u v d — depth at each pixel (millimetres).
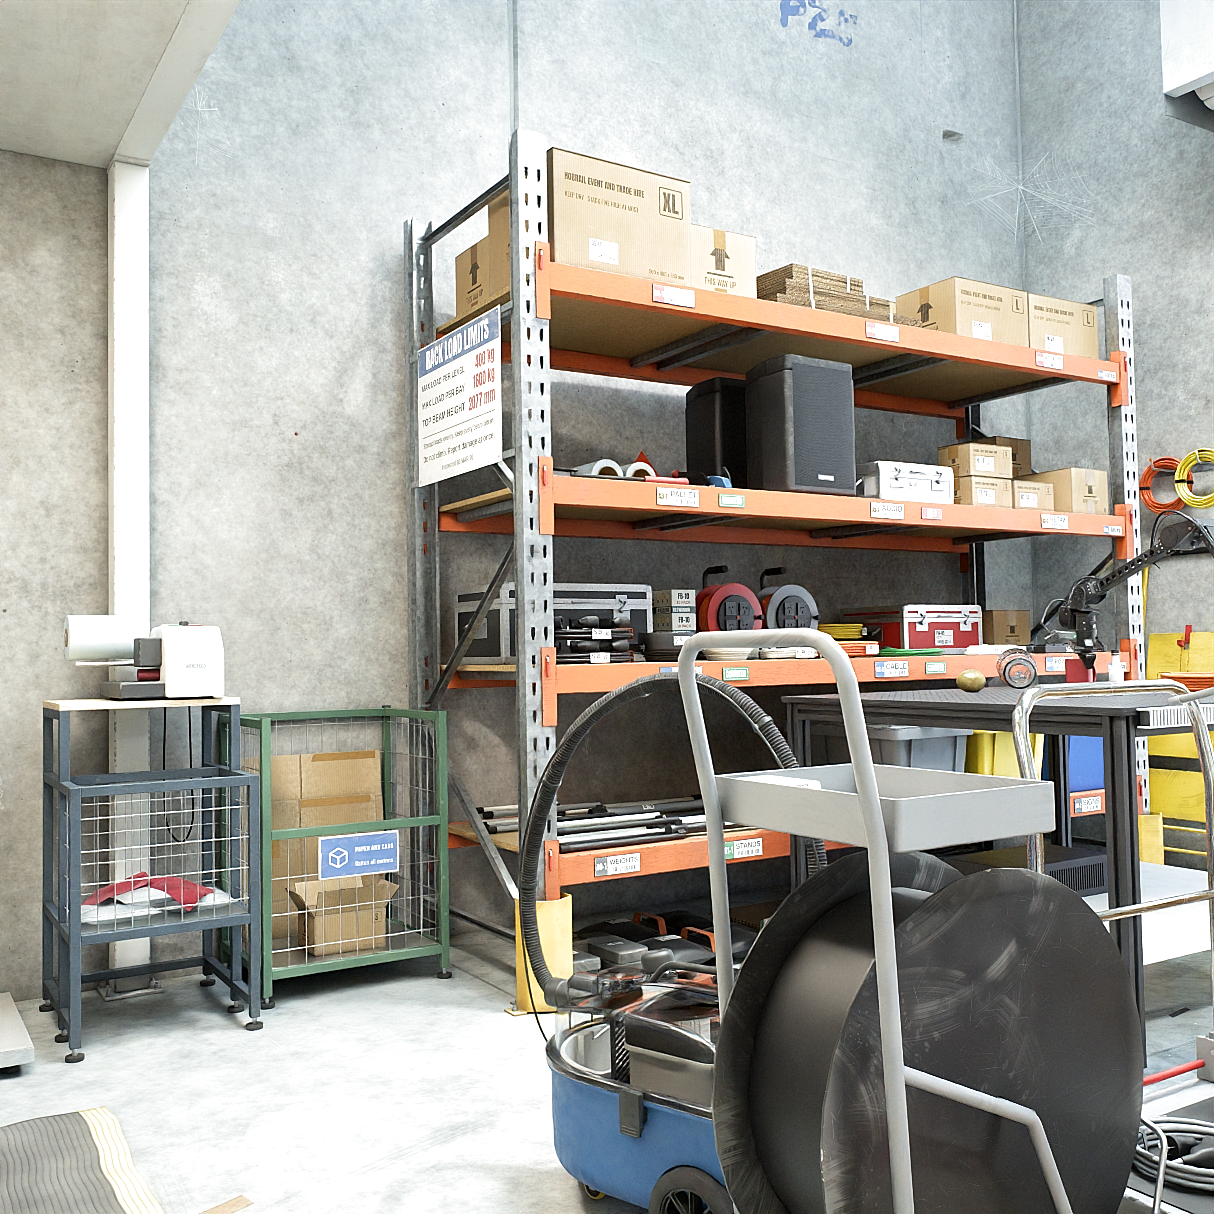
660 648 3678
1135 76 5361
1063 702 2971
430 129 4228
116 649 3357
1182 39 4592
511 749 4289
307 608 3920
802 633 1344
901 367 4638
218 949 3725
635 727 4570
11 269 3501
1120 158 5423
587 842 3488
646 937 3857
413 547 3999
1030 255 5839
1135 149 5359
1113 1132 1590
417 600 3966
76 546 3561
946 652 4750
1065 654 4503
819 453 3935
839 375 4006
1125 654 4693
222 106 3846
